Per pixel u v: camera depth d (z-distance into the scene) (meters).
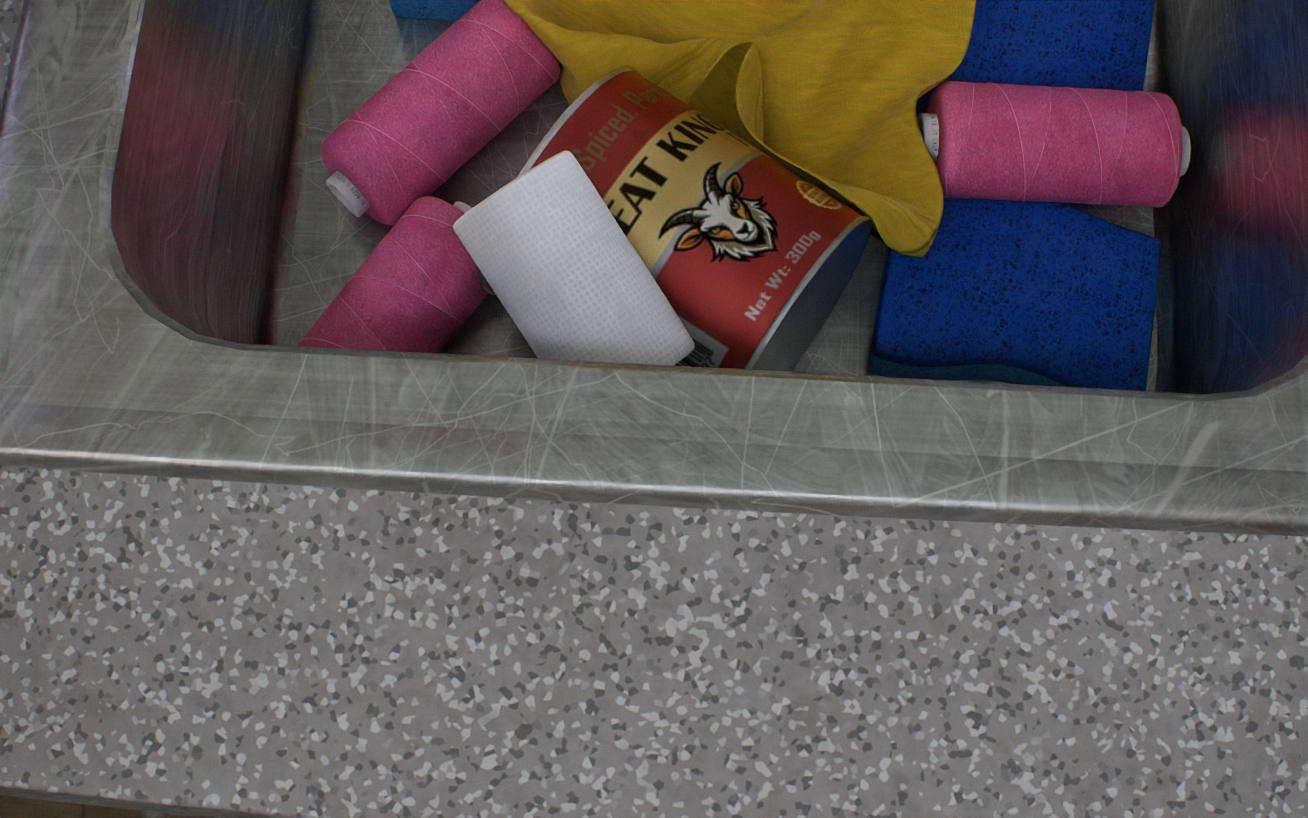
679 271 0.629
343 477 0.521
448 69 0.700
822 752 0.503
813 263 0.627
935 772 0.502
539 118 0.741
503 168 0.735
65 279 0.538
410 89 0.698
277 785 0.500
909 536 0.520
